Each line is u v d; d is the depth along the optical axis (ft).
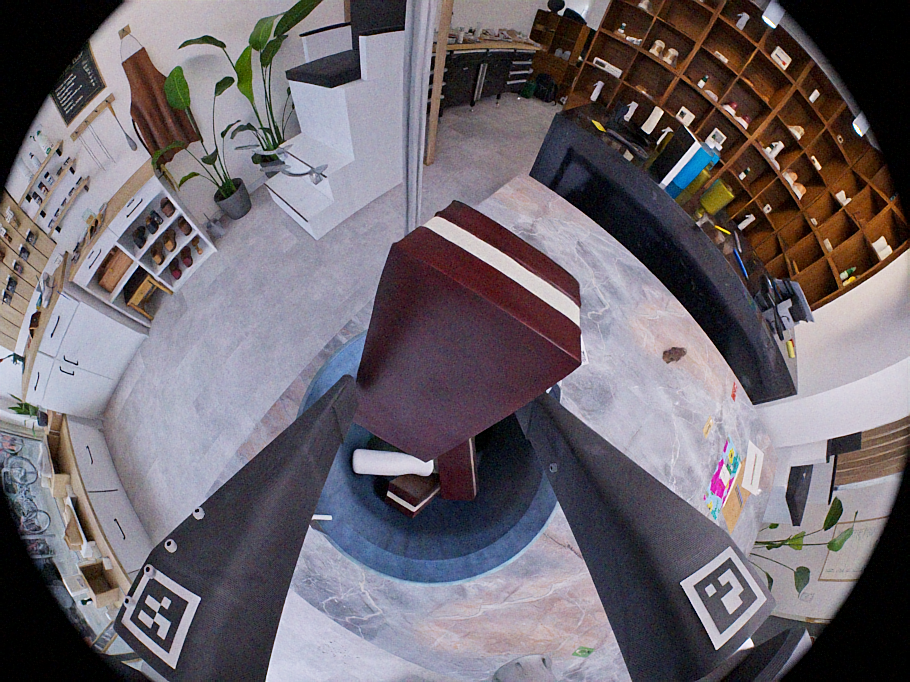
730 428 1.925
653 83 3.588
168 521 2.675
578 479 0.175
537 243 2.216
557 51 6.777
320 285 4.697
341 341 1.743
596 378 1.888
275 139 4.408
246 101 3.231
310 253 4.887
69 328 1.441
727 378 2.122
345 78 2.662
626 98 4.548
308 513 0.178
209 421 3.606
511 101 8.310
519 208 2.333
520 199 2.380
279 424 1.514
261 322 4.328
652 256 2.717
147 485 2.780
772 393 2.037
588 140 2.227
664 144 2.233
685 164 1.711
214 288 4.386
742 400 2.073
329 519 0.766
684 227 2.115
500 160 6.526
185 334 3.988
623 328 2.068
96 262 1.797
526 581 1.359
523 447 1.207
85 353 1.989
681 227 2.146
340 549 0.725
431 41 0.469
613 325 2.060
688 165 1.857
